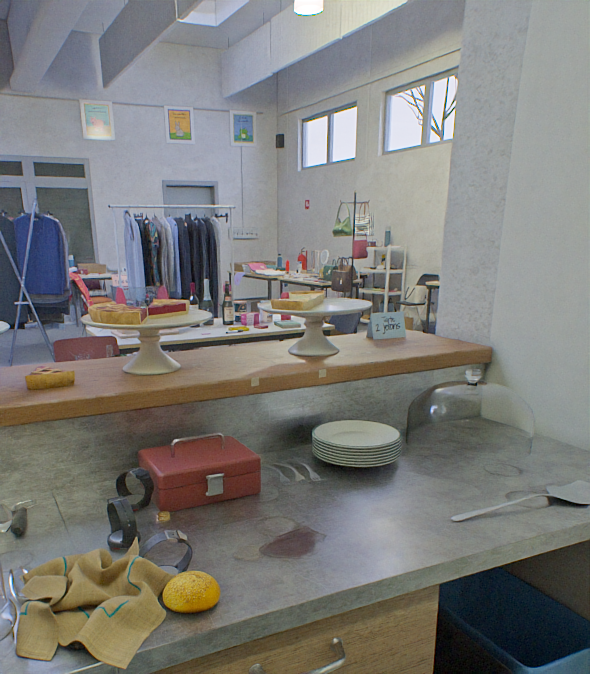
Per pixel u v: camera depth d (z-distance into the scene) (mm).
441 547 968
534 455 1345
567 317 1372
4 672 715
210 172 11264
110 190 10638
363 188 9467
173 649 763
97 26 9612
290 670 869
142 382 1265
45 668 719
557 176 1348
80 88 10047
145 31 7707
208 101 10920
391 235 9021
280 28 8669
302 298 1563
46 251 6552
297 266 11252
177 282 6133
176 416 1273
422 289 7987
